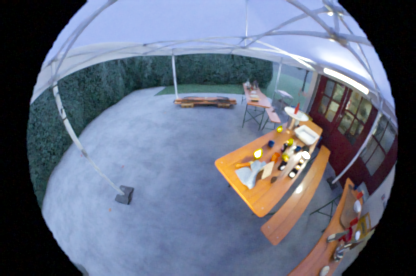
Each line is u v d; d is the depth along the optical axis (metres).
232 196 1.432
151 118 3.116
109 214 0.964
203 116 3.171
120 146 2.122
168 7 0.614
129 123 2.927
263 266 0.632
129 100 4.870
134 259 0.588
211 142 2.308
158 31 1.208
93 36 0.304
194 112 3.371
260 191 0.730
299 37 1.082
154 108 3.708
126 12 0.335
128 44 1.050
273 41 2.013
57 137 1.150
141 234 0.902
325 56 0.972
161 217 1.143
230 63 5.835
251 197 0.699
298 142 1.170
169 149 2.122
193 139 2.372
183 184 1.562
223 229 1.079
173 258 0.744
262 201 0.668
